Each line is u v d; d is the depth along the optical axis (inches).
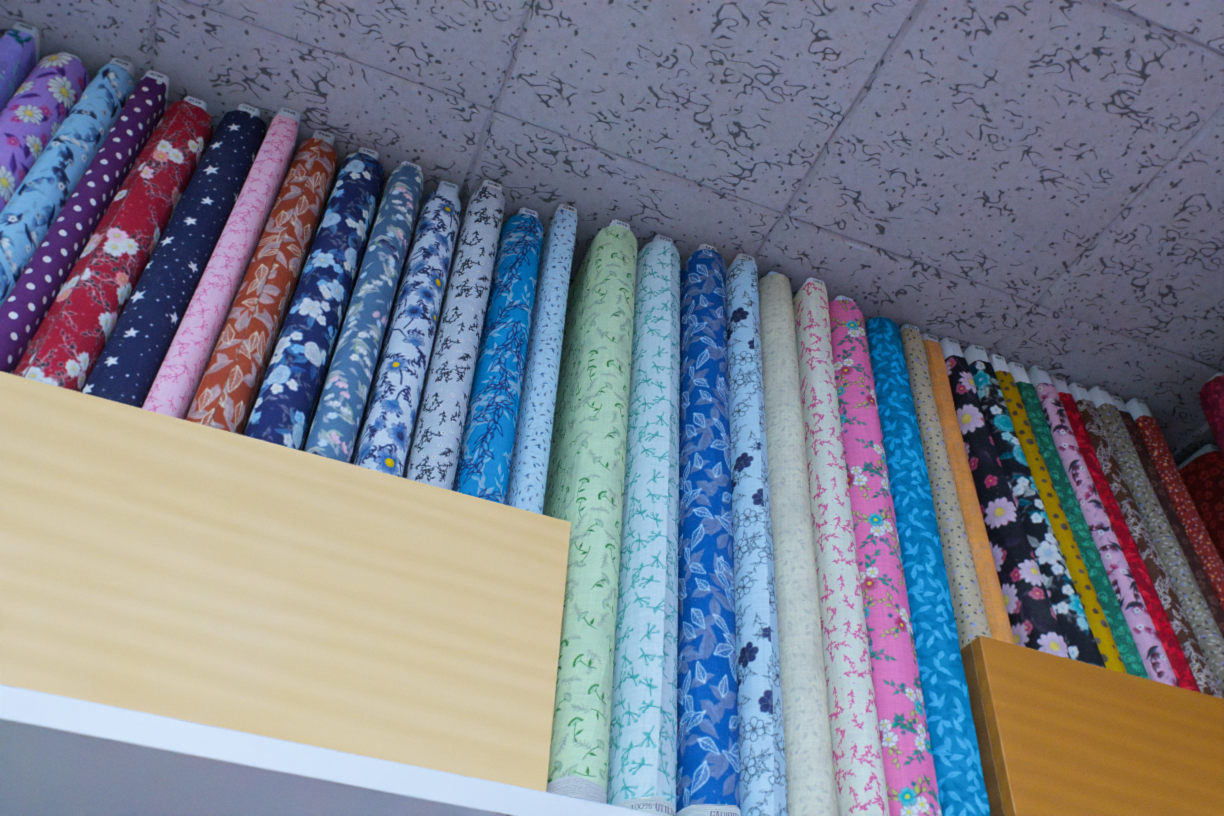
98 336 31.15
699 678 29.85
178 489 27.42
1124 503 43.75
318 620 26.64
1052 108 38.00
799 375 40.89
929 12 35.55
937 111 38.29
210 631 25.47
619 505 32.75
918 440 39.79
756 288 41.68
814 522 36.24
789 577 33.77
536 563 30.07
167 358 30.73
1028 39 36.10
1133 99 37.59
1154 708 35.58
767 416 38.55
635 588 31.37
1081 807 31.89
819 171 40.41
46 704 22.98
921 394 42.90
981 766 32.82
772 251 43.35
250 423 31.04
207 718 24.23
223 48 37.75
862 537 35.89
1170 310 44.79
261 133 38.68
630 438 35.75
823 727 30.49
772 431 37.91
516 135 39.86
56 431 27.16
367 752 25.09
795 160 40.11
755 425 36.70
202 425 28.83
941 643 34.01
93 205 33.47
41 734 22.98
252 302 33.38
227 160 36.81
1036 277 43.81
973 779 31.14
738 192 41.33
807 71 37.34
